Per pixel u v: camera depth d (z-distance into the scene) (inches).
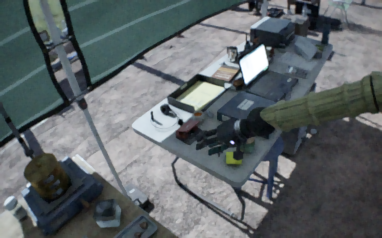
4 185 88.07
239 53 70.92
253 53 62.00
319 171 74.03
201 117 54.62
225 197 73.28
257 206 69.06
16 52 36.32
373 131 81.92
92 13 44.49
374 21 176.33
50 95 44.70
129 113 113.36
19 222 38.12
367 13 194.93
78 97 49.52
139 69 146.36
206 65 138.36
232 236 63.30
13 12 33.34
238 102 56.67
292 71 66.75
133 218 37.22
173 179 81.44
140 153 92.77
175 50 160.37
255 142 49.07
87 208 35.40
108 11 46.50
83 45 46.24
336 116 19.34
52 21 39.35
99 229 36.25
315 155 79.31
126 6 49.24
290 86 60.77
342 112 18.65
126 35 52.72
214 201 72.81
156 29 58.43
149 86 129.24
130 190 77.22
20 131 42.09
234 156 29.13
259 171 78.60
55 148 101.82
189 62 144.04
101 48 49.31
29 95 41.16
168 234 34.44
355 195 64.10
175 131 55.07
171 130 55.51
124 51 53.88
